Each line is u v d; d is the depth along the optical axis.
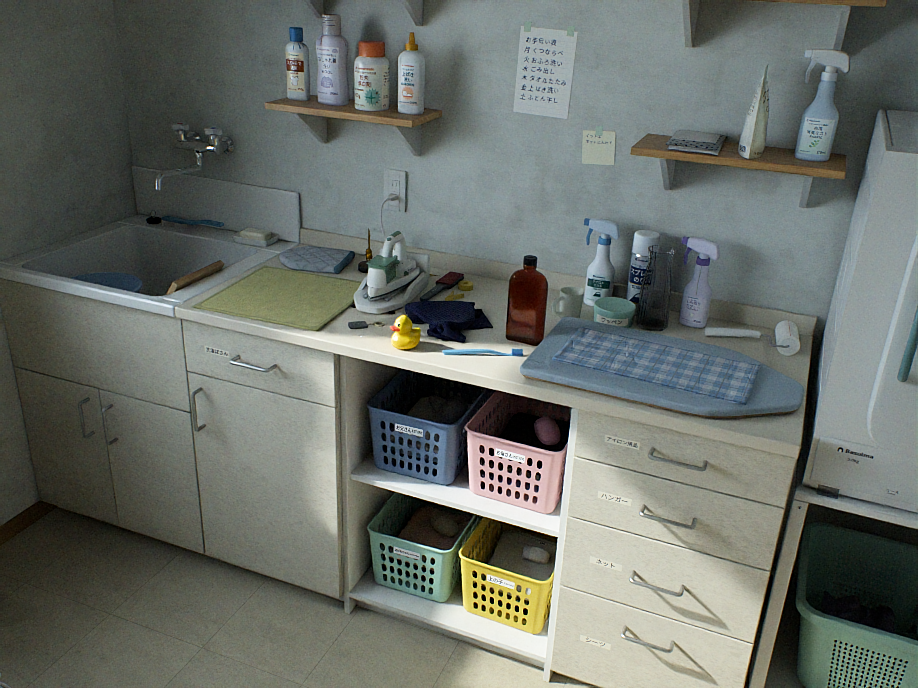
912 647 1.847
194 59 2.581
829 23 1.917
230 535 2.444
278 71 2.487
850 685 1.980
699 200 2.166
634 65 2.105
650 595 1.967
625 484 1.882
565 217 2.318
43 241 2.547
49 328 2.410
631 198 2.230
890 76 1.911
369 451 2.315
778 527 1.781
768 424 1.749
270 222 2.676
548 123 2.240
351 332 2.075
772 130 2.041
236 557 2.470
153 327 2.256
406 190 2.472
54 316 2.384
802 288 2.151
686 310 2.176
